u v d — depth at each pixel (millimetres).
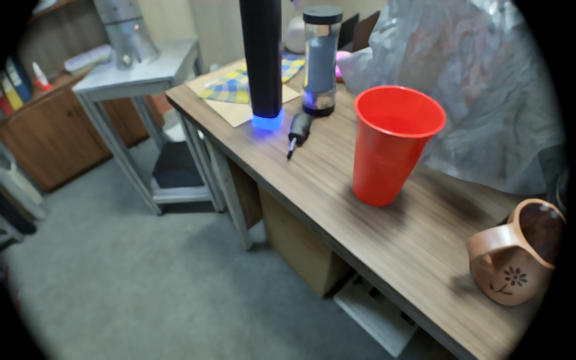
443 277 273
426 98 277
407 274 280
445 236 307
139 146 1629
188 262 1072
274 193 395
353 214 340
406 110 304
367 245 309
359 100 284
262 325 891
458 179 365
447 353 539
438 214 329
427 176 374
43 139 1208
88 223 1240
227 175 747
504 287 226
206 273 1035
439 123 254
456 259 285
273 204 790
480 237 223
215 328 892
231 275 1024
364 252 303
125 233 1188
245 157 429
